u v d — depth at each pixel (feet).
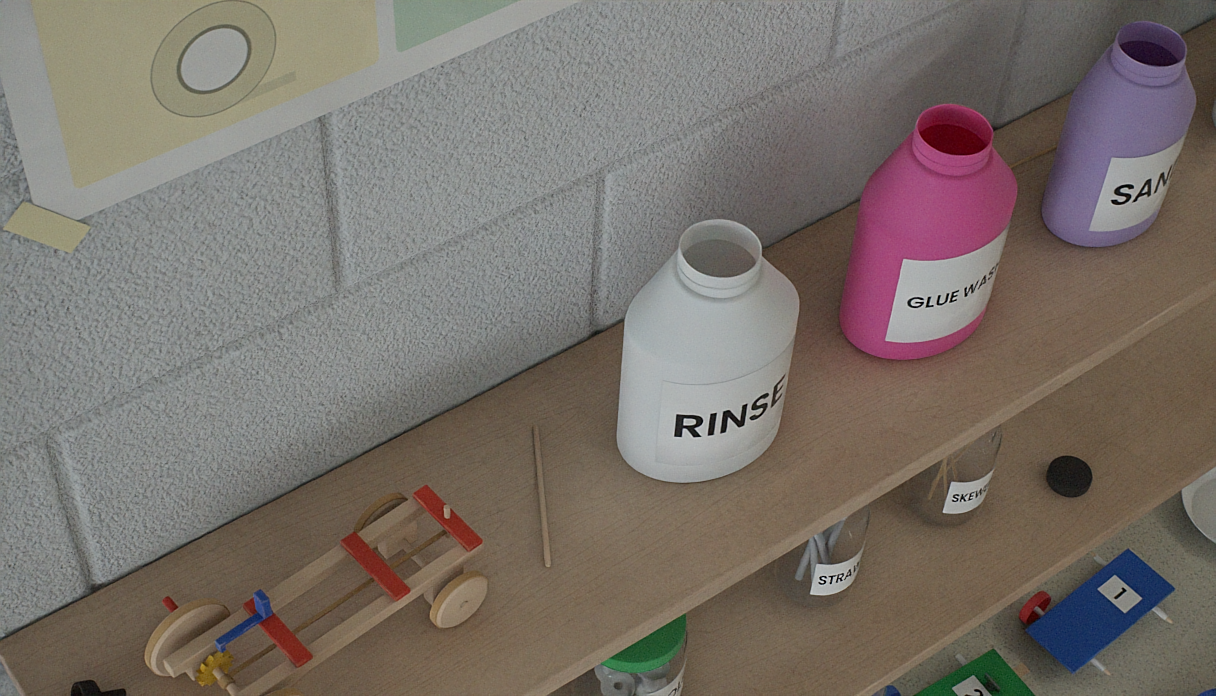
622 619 4.114
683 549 4.238
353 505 4.284
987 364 4.621
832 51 4.497
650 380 4.108
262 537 4.218
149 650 3.856
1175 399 5.944
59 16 3.069
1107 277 4.824
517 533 4.251
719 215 4.642
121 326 3.641
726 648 5.301
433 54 3.648
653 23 4.011
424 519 4.266
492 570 4.184
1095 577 6.899
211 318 3.781
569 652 4.055
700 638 5.320
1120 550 7.088
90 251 3.463
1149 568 6.932
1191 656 6.793
